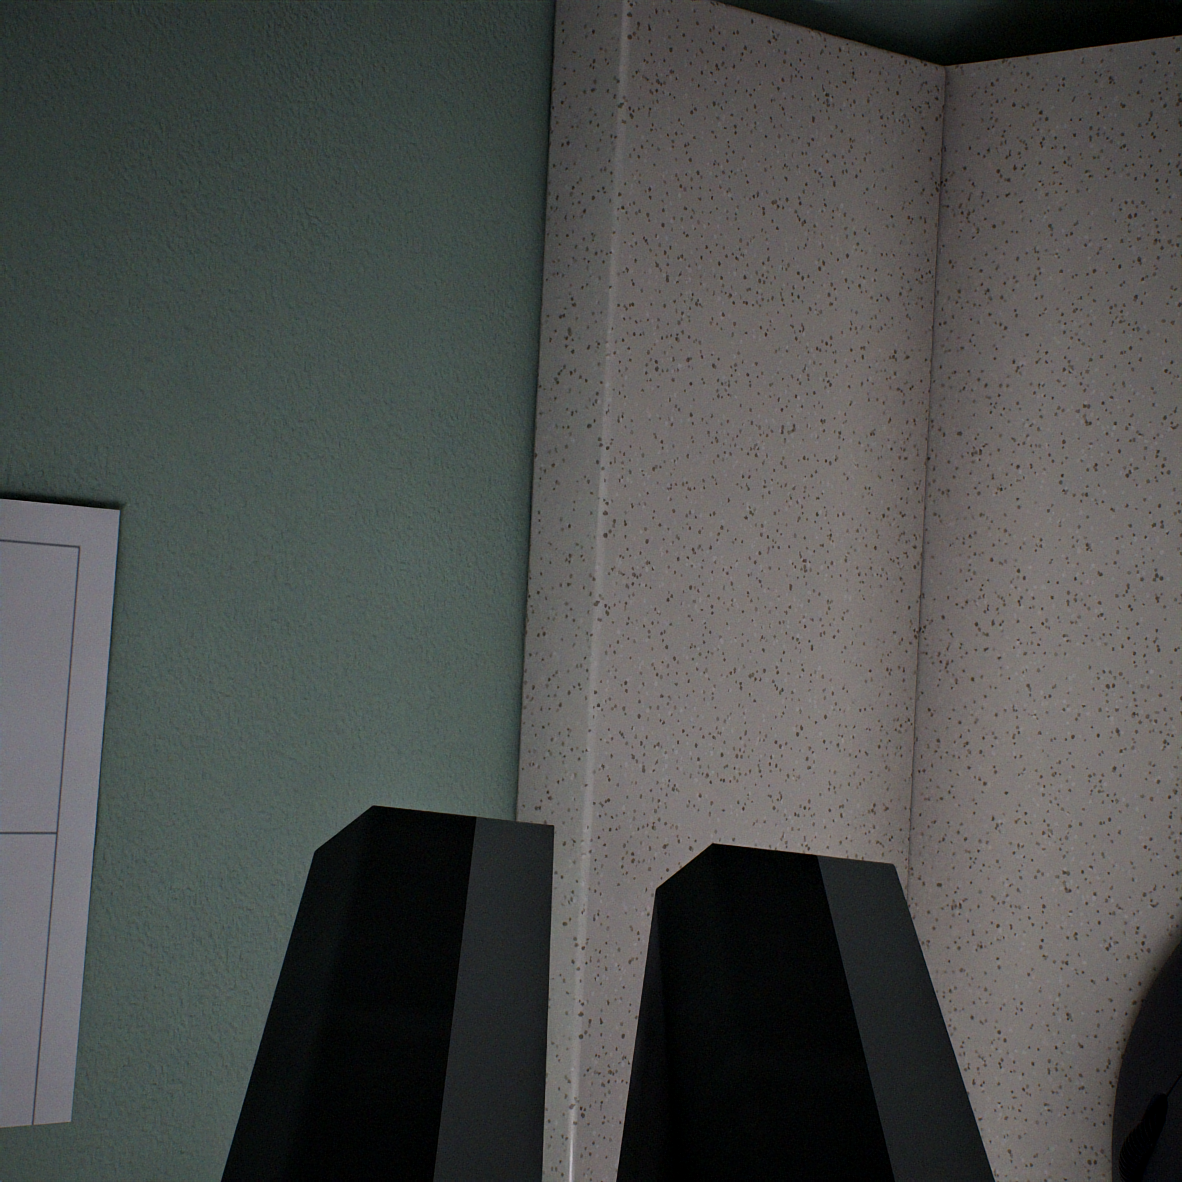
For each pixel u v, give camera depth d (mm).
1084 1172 652
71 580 548
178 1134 571
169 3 566
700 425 635
